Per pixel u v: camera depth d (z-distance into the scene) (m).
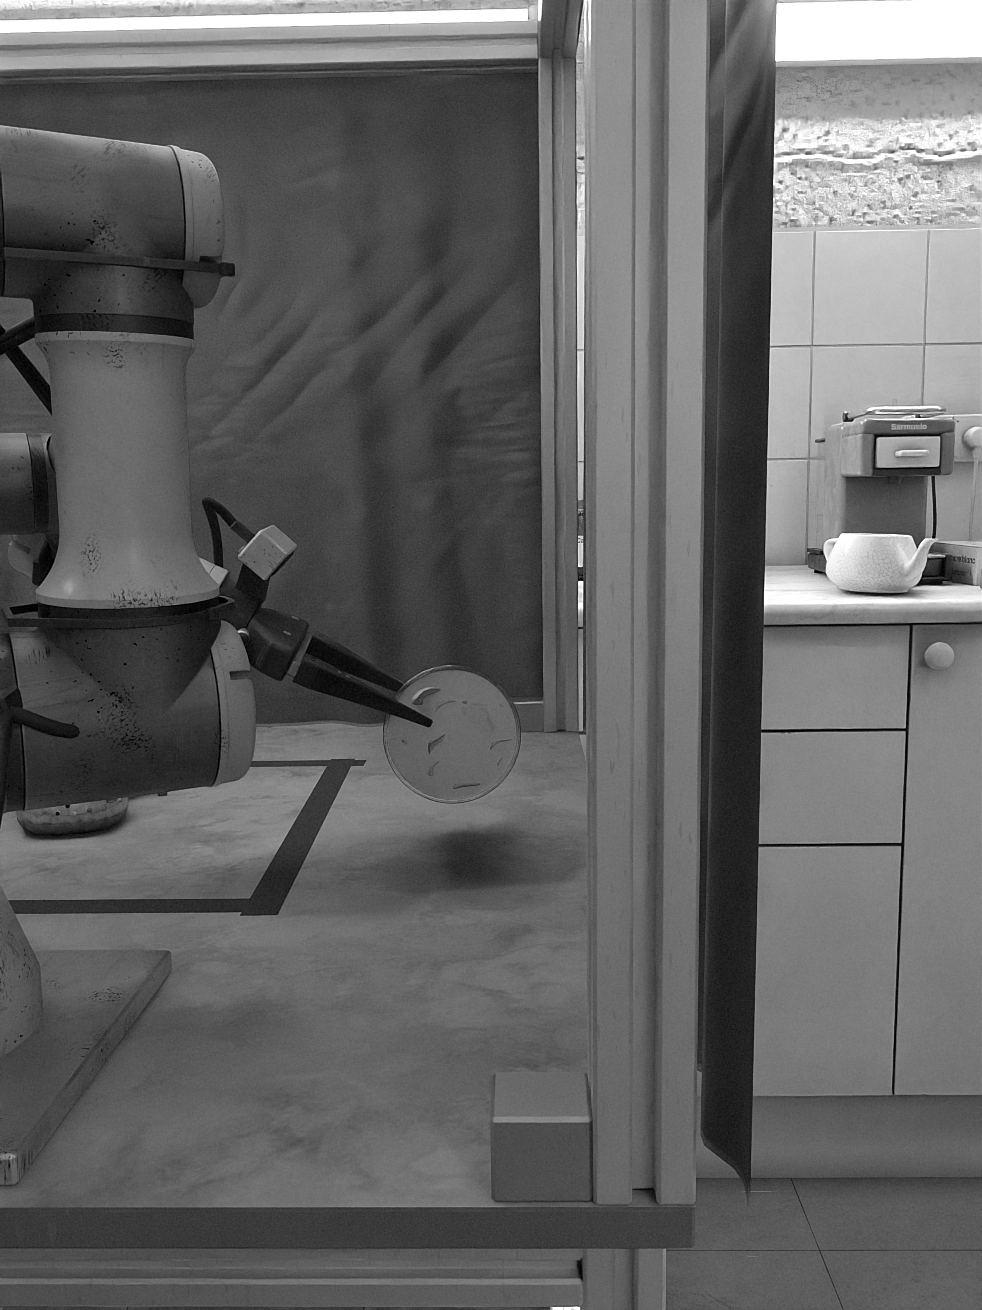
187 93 1.235
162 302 0.520
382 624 1.314
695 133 0.373
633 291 0.381
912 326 1.969
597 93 0.372
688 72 0.370
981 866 1.520
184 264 0.518
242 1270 0.454
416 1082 0.522
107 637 0.528
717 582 0.434
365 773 1.101
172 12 1.929
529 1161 0.429
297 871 0.816
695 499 0.390
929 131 1.937
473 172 1.247
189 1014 0.594
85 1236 0.435
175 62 1.180
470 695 0.791
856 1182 1.621
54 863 0.843
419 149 1.239
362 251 1.256
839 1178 1.631
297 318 1.273
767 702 1.493
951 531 2.019
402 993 0.615
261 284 1.263
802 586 1.687
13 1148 0.449
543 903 0.747
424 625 1.316
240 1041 0.564
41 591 0.542
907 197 1.951
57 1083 0.499
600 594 0.396
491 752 0.786
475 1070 0.532
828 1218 1.542
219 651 0.566
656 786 0.415
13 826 0.940
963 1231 1.511
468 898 0.758
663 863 0.409
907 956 1.540
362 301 1.262
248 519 1.295
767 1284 1.416
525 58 1.173
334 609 1.320
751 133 0.396
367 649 1.308
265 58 1.178
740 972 0.438
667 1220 0.430
